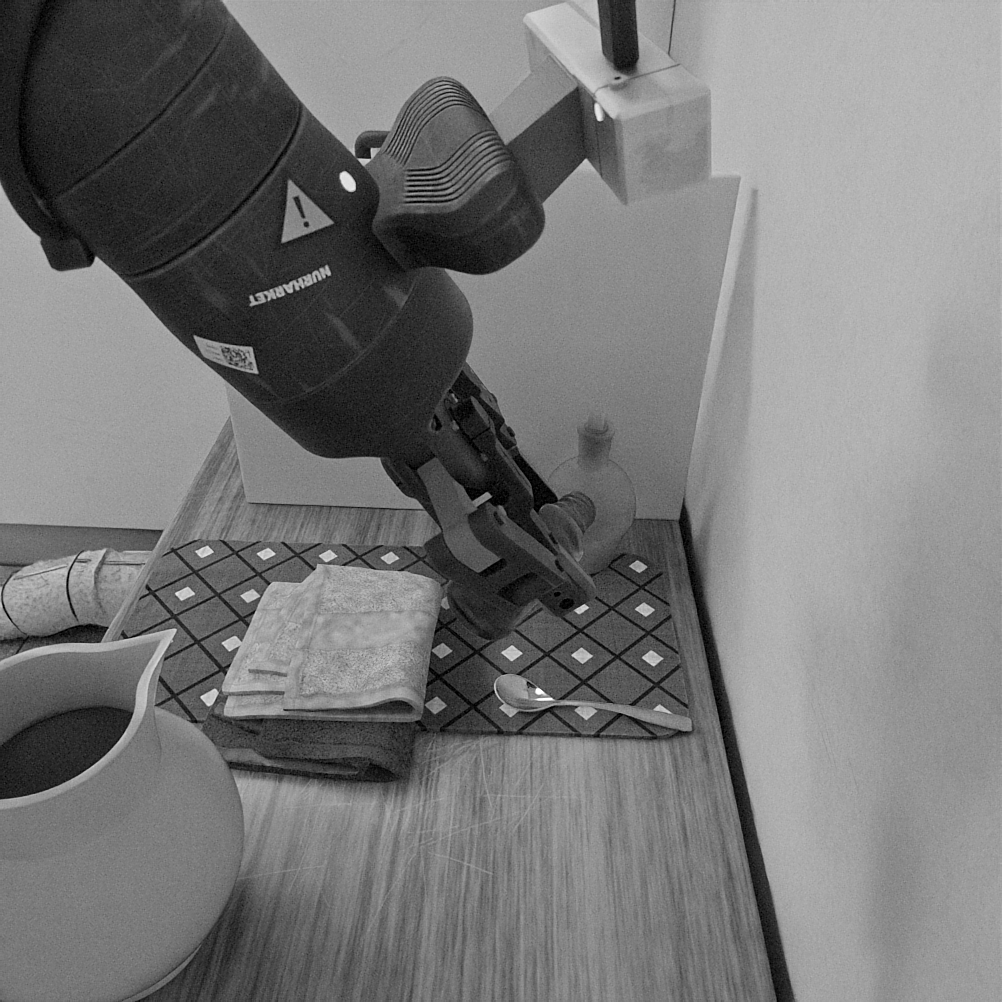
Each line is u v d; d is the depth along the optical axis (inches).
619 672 24.60
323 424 10.39
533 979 17.96
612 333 26.45
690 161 8.78
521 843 20.43
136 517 57.86
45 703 16.69
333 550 28.67
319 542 29.22
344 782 21.68
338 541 29.29
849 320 16.63
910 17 14.51
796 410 19.60
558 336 26.58
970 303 12.15
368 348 9.78
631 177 8.74
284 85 8.99
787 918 18.81
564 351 26.87
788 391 20.24
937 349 13.05
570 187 23.95
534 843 20.44
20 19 6.93
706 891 19.57
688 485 31.64
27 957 14.48
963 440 12.18
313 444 10.87
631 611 26.62
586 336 26.54
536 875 19.80
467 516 10.66
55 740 18.60
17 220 46.28
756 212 23.77
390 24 40.09
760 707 21.45
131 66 7.55
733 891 19.59
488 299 25.97
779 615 20.22
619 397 27.74
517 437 28.78
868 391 15.58
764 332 22.47
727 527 25.54
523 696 23.72
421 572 27.88
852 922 15.34
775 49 22.58
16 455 55.29
